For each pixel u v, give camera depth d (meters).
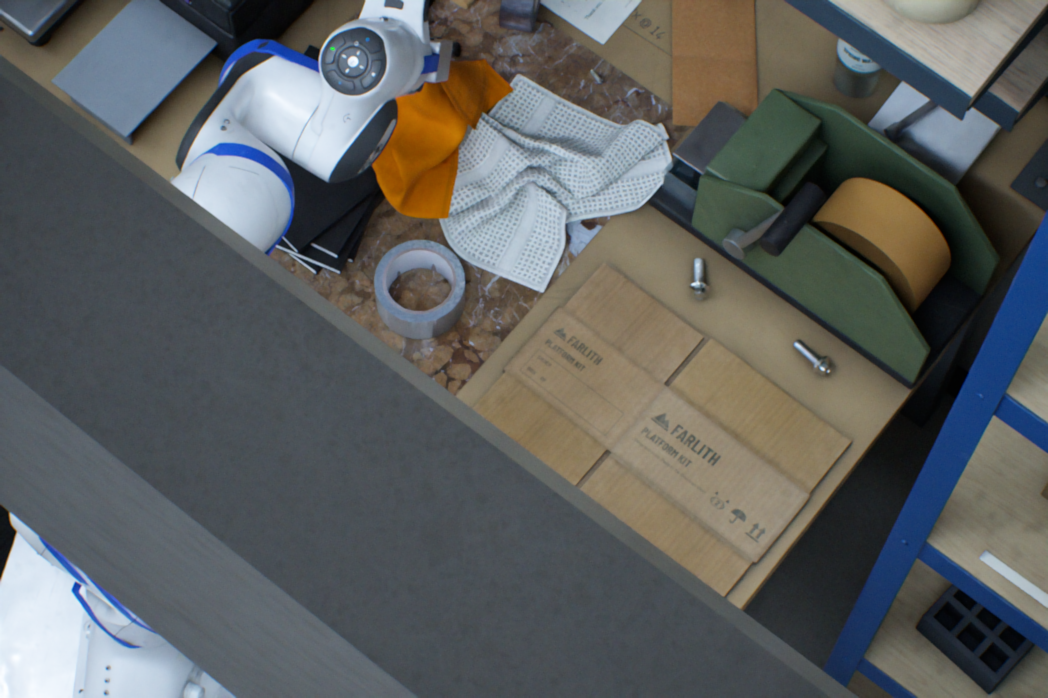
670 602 0.648
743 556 2.614
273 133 2.455
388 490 0.660
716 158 2.630
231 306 0.681
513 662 0.641
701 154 2.705
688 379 2.696
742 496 2.641
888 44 2.118
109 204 0.693
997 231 2.785
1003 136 2.836
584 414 2.677
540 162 2.772
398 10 2.517
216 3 2.718
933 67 2.111
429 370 2.703
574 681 0.639
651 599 0.648
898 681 2.929
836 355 2.719
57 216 0.692
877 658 2.940
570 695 0.637
